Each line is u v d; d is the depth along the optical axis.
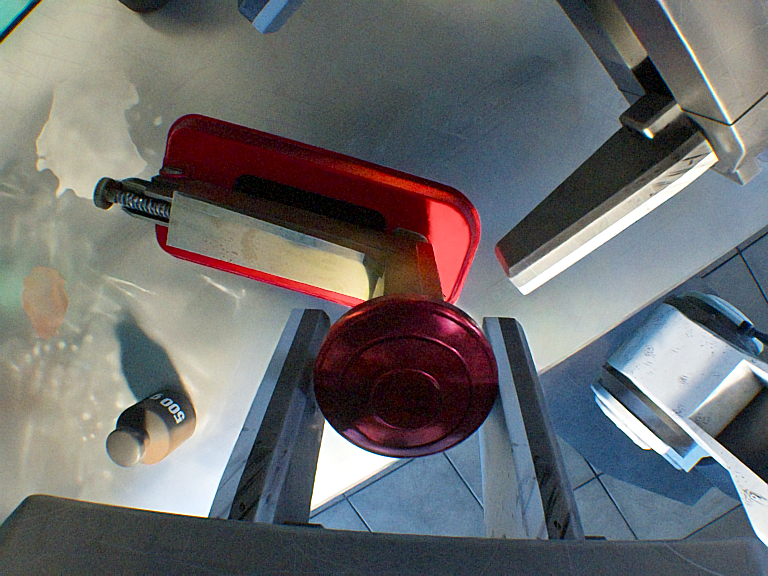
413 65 0.310
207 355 0.349
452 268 0.166
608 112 0.299
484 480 0.099
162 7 0.326
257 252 0.140
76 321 0.359
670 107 0.112
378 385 0.085
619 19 0.115
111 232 0.348
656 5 0.084
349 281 0.142
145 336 0.353
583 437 1.018
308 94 0.320
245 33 0.321
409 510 1.265
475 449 1.226
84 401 0.366
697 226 0.300
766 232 1.087
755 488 0.384
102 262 0.351
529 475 0.072
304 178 0.156
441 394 0.086
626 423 0.547
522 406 0.085
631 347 0.573
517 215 0.313
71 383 0.366
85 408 0.367
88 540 0.050
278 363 0.095
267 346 0.342
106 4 0.330
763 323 1.108
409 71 0.311
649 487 1.012
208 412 0.353
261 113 0.325
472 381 0.087
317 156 0.159
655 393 0.516
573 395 1.011
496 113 0.308
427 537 0.052
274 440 0.077
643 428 0.537
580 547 0.051
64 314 0.360
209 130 0.154
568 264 0.128
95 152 0.343
